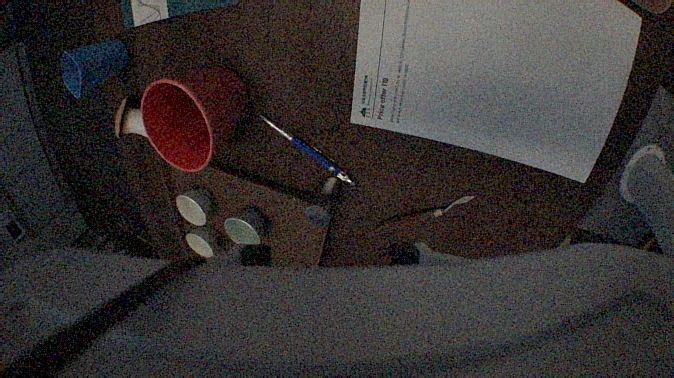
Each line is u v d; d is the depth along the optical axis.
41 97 1.887
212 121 0.247
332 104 0.298
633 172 0.270
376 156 0.318
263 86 0.310
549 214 0.277
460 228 0.337
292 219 0.422
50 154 2.393
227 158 0.397
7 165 1.730
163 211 0.559
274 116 0.330
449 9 0.201
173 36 0.301
